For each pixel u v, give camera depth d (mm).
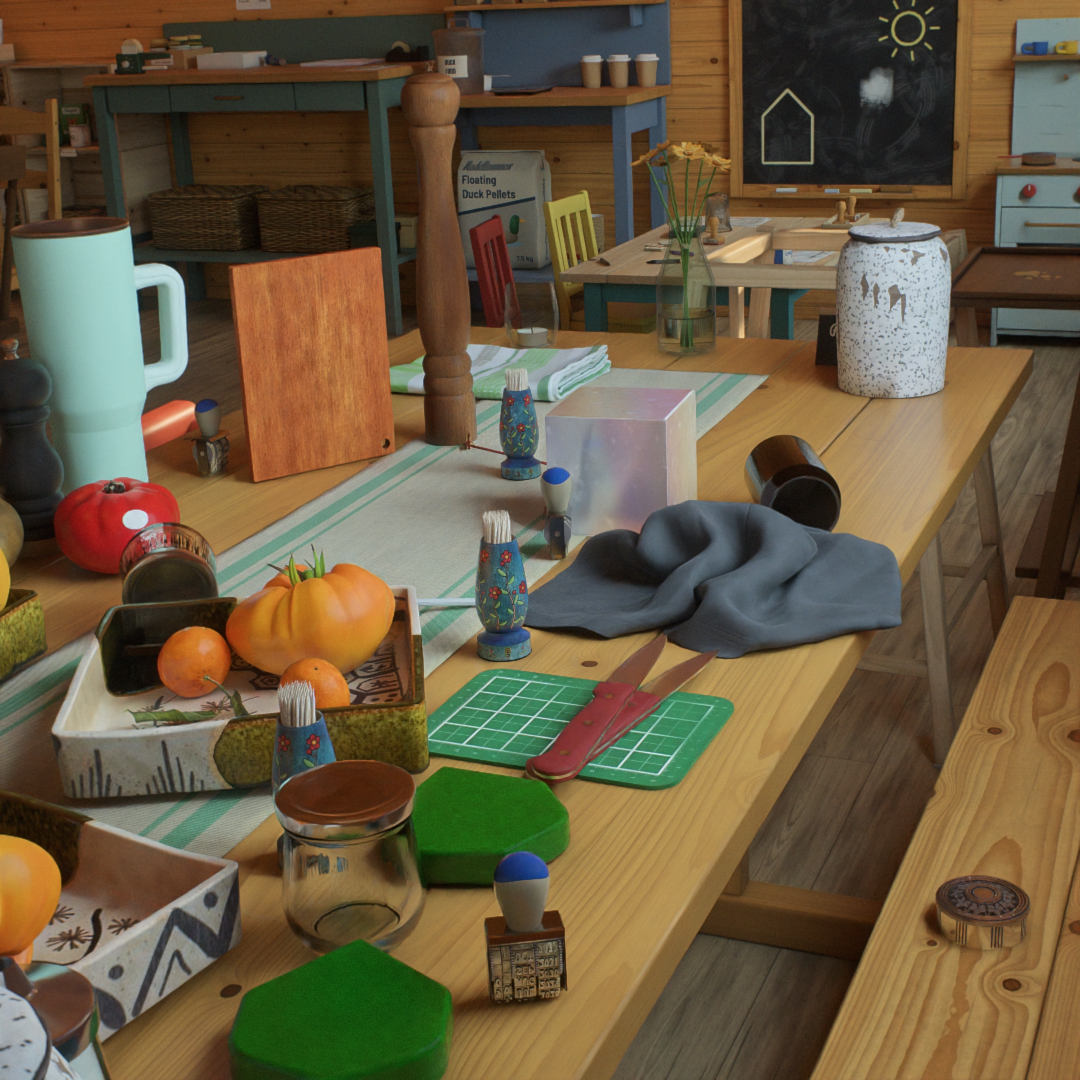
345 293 1614
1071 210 5165
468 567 1354
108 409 1467
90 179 6868
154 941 766
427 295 1657
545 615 1238
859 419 1736
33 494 1414
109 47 6659
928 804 1578
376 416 1665
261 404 1594
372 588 1085
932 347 1798
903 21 5470
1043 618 2000
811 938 2148
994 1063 1208
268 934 849
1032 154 5288
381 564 1370
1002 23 5370
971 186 5561
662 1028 2021
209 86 5943
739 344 2098
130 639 1163
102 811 981
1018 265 2685
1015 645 1927
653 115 5788
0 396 1383
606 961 813
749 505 1289
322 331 1610
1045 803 1570
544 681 1127
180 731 968
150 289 6929
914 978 1312
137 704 1087
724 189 5884
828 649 1166
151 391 5310
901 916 1397
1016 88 5395
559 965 777
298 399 1614
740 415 1771
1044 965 1321
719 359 2024
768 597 1246
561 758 971
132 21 6582
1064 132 5380
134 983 760
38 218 6728
